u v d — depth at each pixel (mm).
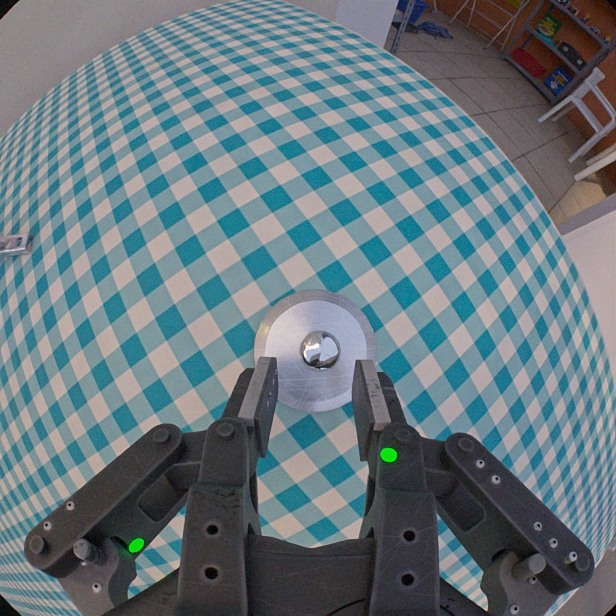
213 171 151
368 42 201
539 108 1372
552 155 1217
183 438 60
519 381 145
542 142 1230
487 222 164
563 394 147
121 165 147
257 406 75
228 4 214
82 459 111
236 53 180
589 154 1397
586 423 145
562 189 1151
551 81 1293
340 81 178
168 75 169
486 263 157
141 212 142
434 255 154
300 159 157
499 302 153
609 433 146
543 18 748
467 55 1385
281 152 157
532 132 1234
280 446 127
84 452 112
